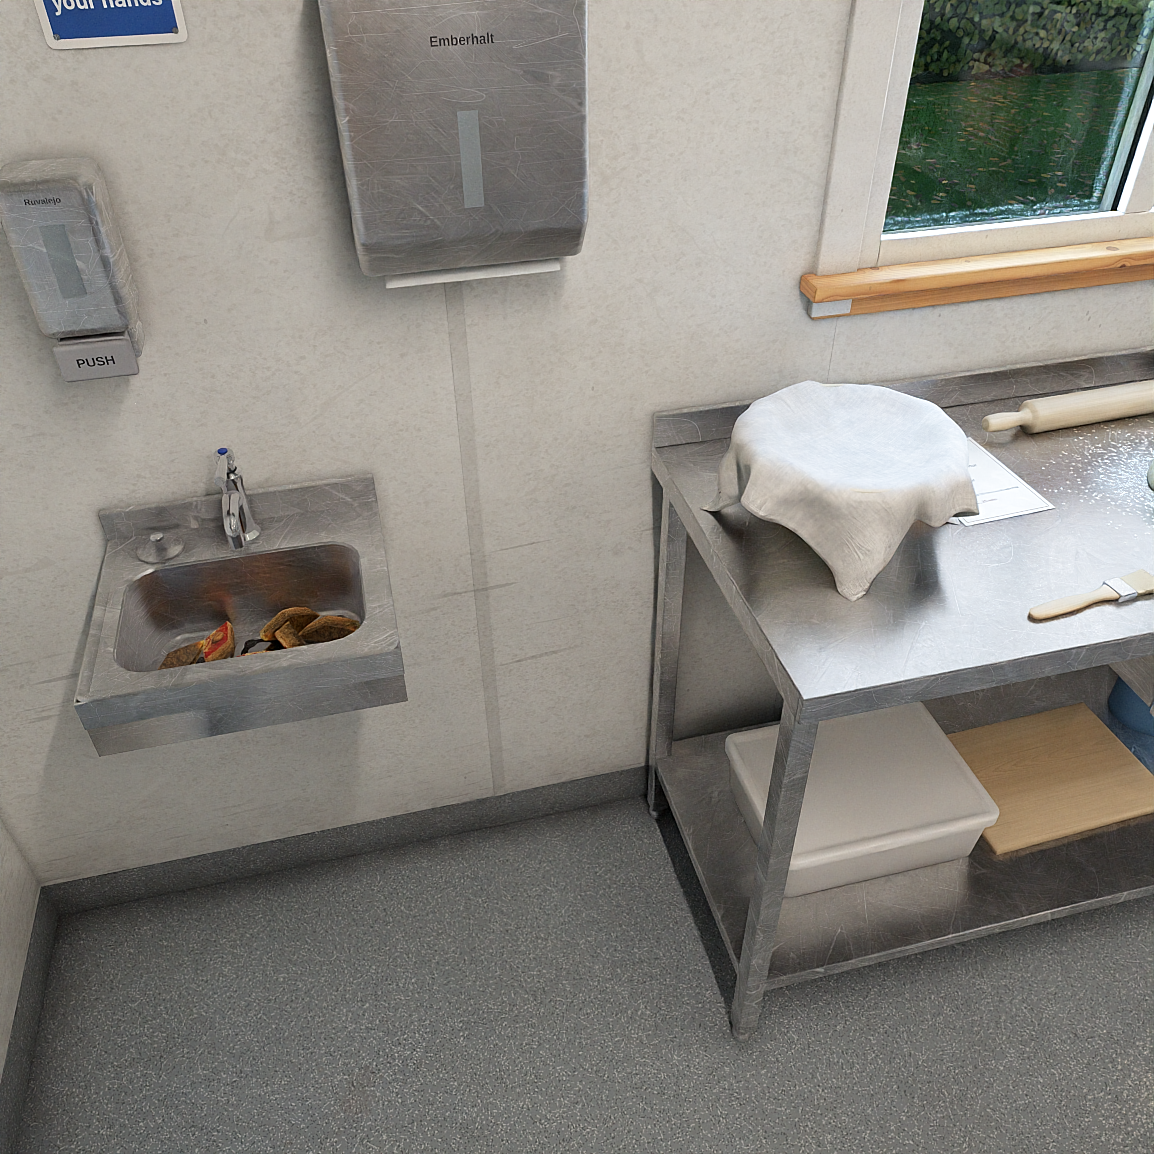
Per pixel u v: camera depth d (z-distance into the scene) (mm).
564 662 1873
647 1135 1628
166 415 1391
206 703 1255
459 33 1073
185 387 1373
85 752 1724
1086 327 1689
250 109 1186
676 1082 1694
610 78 1263
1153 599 1294
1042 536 1406
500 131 1144
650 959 1873
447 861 2051
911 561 1364
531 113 1140
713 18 1249
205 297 1306
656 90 1285
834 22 1287
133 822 1854
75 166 1127
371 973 1858
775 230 1444
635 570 1776
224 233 1263
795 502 1290
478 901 1976
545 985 1835
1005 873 1781
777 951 1667
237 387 1391
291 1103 1675
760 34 1274
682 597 1748
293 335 1365
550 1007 1802
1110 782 1918
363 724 1844
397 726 1869
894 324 1592
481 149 1151
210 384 1379
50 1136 1638
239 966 1872
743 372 1578
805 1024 1771
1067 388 1741
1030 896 1744
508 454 1565
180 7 1105
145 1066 1726
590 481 1634
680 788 1942
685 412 1579
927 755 1836
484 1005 1806
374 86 1084
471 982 1841
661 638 1800
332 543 1463
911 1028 1763
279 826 1957
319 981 1846
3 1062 1631
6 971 1695
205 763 1808
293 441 1462
